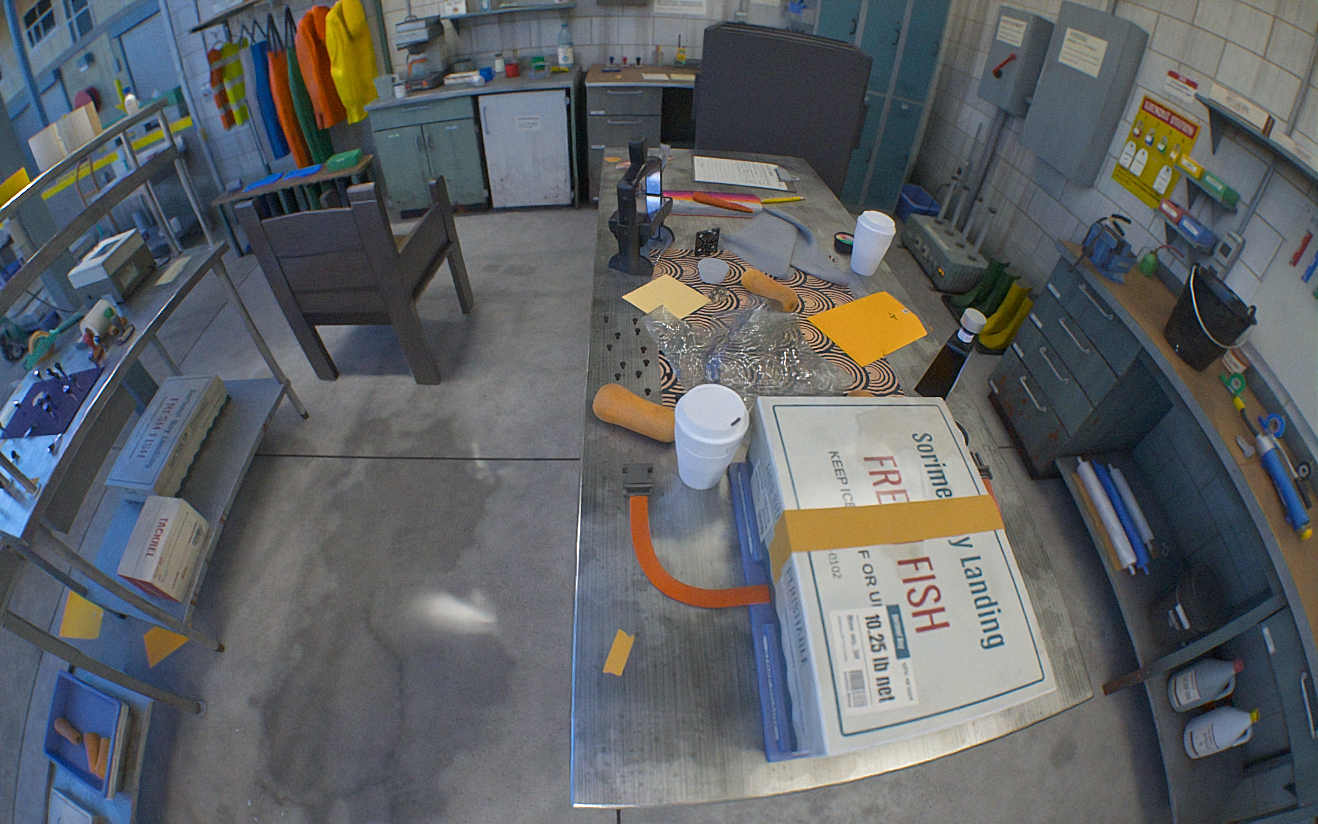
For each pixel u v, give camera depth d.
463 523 1.579
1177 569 1.166
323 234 1.425
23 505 0.531
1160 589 1.127
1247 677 0.728
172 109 2.431
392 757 1.063
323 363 1.918
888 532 0.463
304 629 1.278
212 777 0.890
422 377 1.958
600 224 1.152
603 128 2.596
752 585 0.566
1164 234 1.270
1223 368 0.941
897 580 0.428
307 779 0.970
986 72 2.050
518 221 2.957
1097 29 1.168
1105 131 1.411
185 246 3.125
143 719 0.783
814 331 0.893
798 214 1.237
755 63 1.556
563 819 0.999
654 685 0.495
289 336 2.221
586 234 2.837
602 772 0.430
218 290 2.575
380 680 1.208
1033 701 0.444
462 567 1.474
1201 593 0.866
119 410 0.892
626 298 0.937
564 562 1.504
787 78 1.568
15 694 0.744
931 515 0.475
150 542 1.011
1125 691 1.068
